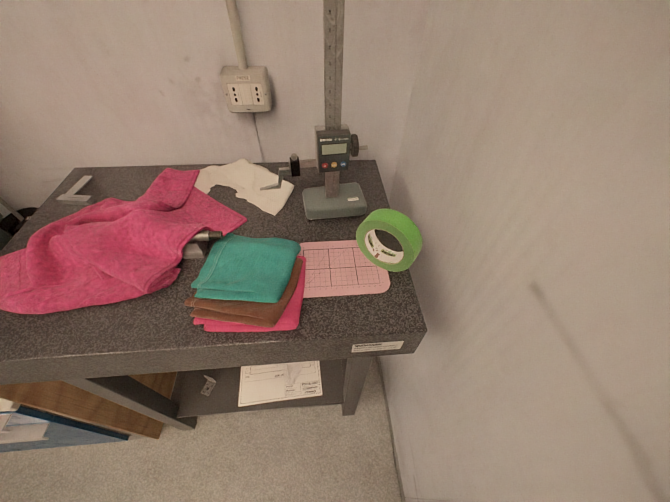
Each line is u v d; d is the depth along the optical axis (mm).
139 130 733
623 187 236
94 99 670
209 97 688
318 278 530
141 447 1087
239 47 595
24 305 454
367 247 534
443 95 545
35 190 840
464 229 493
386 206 669
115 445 1089
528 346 355
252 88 635
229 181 707
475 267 465
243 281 485
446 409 604
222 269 521
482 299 449
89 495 995
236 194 684
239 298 472
